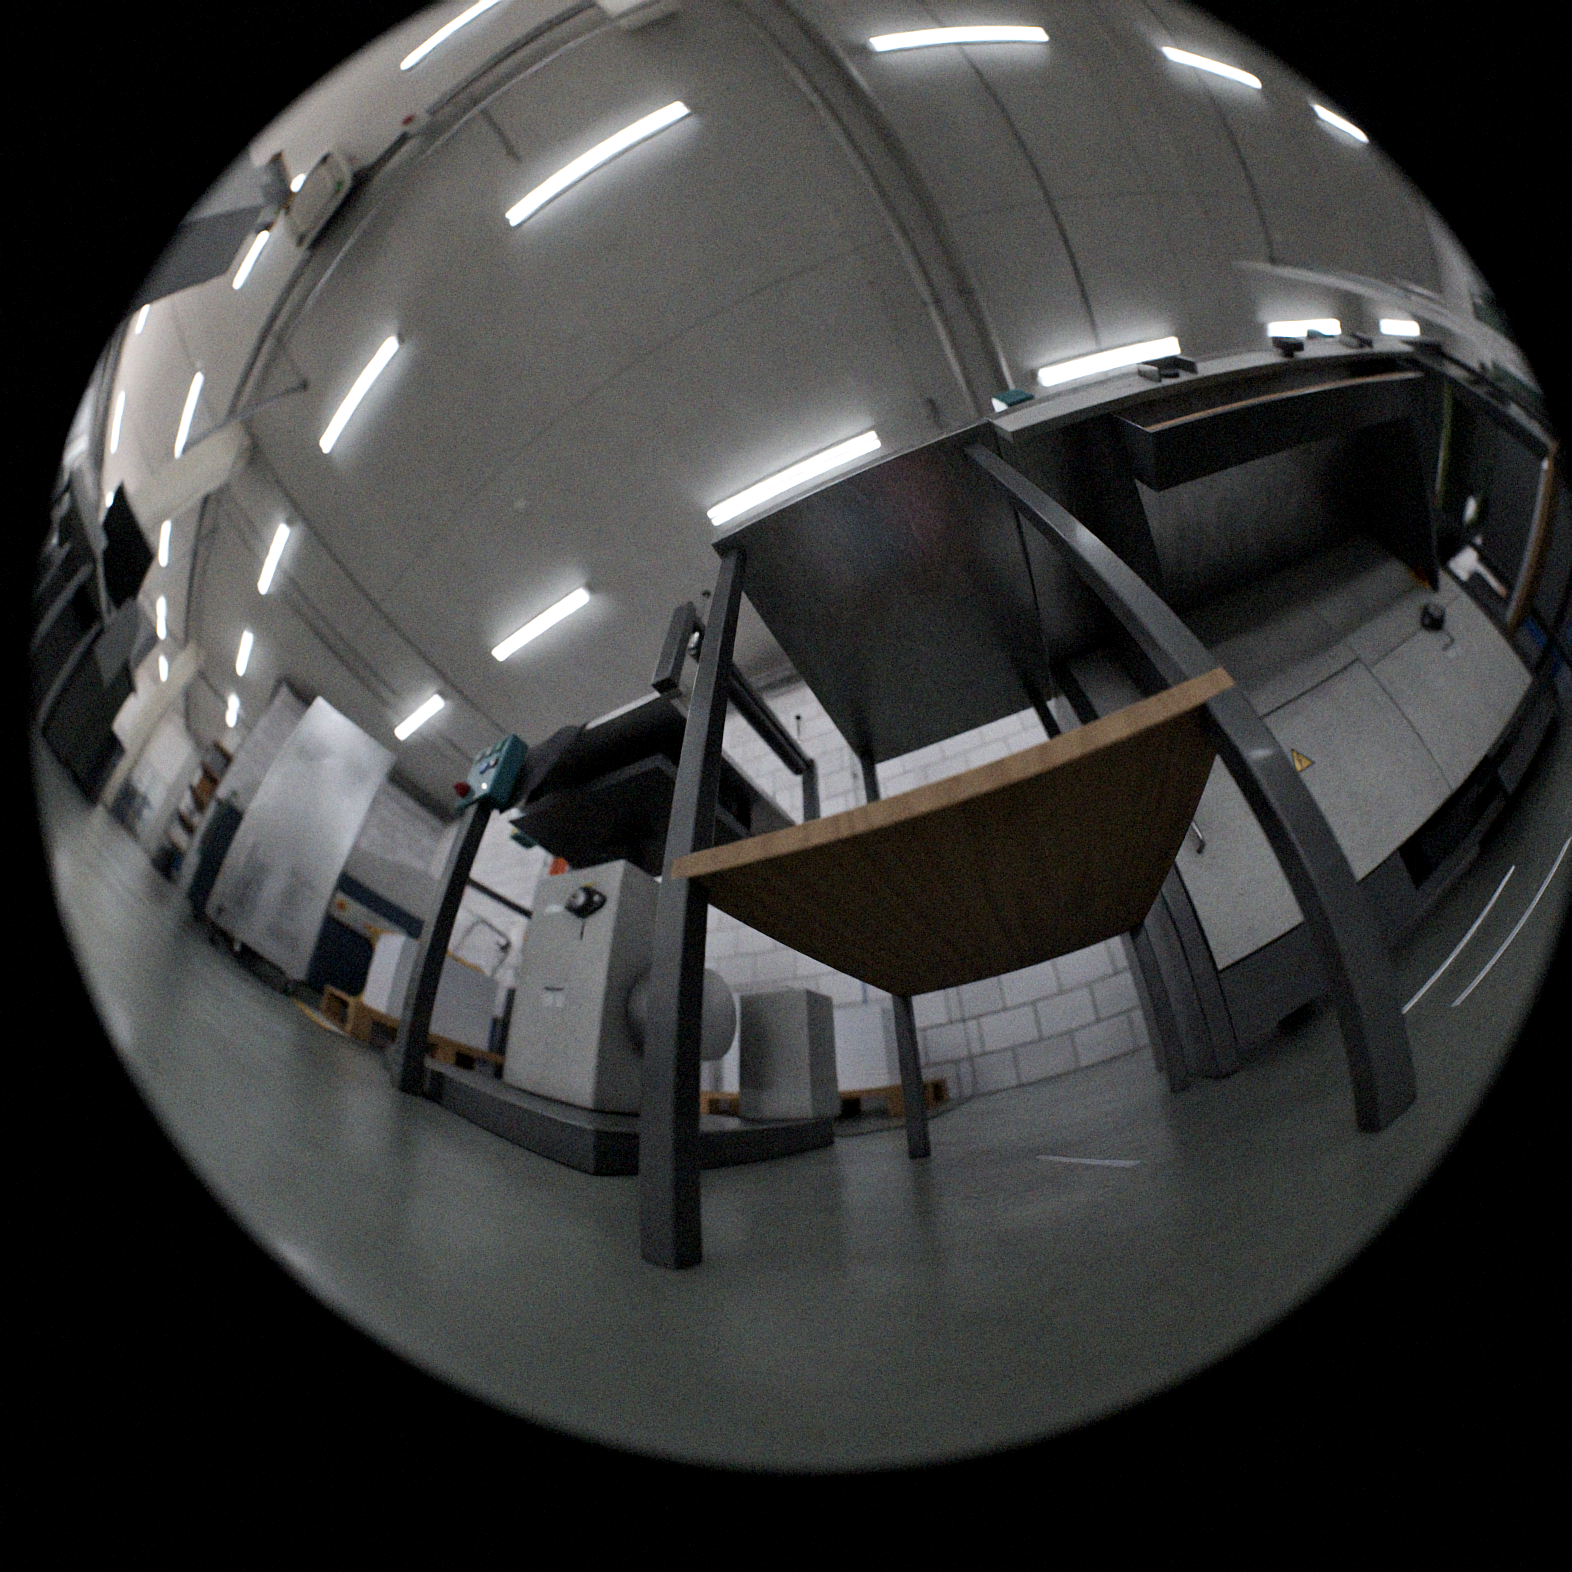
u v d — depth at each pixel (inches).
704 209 84.73
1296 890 6.22
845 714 41.12
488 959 161.60
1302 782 6.90
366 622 164.51
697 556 163.02
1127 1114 15.64
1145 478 21.15
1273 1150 3.61
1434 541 15.75
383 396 101.95
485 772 36.76
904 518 29.28
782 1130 25.67
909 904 15.92
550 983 31.47
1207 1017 16.20
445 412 113.31
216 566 117.69
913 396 128.07
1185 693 10.01
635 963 33.58
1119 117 47.29
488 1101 16.93
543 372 112.38
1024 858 14.16
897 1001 28.07
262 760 148.24
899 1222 8.74
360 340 84.00
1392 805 14.83
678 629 41.59
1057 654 37.17
